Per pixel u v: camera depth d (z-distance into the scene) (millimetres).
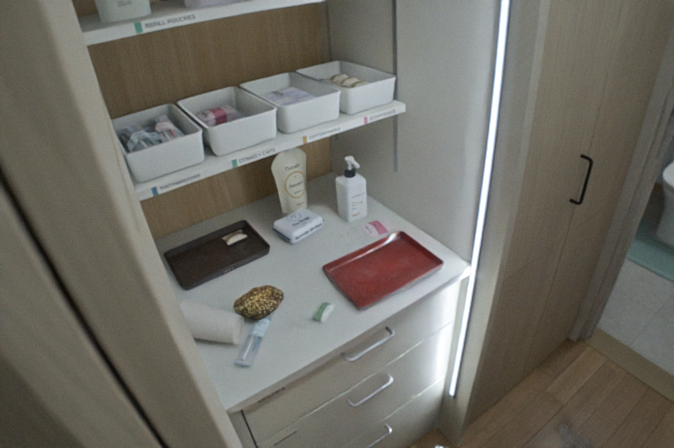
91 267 108
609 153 1190
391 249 1125
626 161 1313
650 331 1830
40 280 101
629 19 927
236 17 1092
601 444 1426
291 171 1244
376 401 1140
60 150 91
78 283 108
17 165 88
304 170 1300
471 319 1140
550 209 1094
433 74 936
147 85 1039
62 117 89
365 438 1213
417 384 1243
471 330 1157
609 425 1483
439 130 989
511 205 882
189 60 1073
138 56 995
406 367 1148
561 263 1333
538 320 1452
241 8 724
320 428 1034
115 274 113
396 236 1159
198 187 1250
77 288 108
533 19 679
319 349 871
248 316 924
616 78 1013
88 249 105
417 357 1159
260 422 879
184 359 140
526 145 815
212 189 1280
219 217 1319
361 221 1251
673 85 1182
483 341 1131
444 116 958
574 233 1287
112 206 104
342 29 1156
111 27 619
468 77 855
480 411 1544
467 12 792
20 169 88
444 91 928
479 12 769
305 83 1075
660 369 1654
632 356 1726
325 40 1248
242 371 833
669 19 1067
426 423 1446
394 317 949
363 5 1043
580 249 1393
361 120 996
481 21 774
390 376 1090
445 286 1021
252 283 1055
